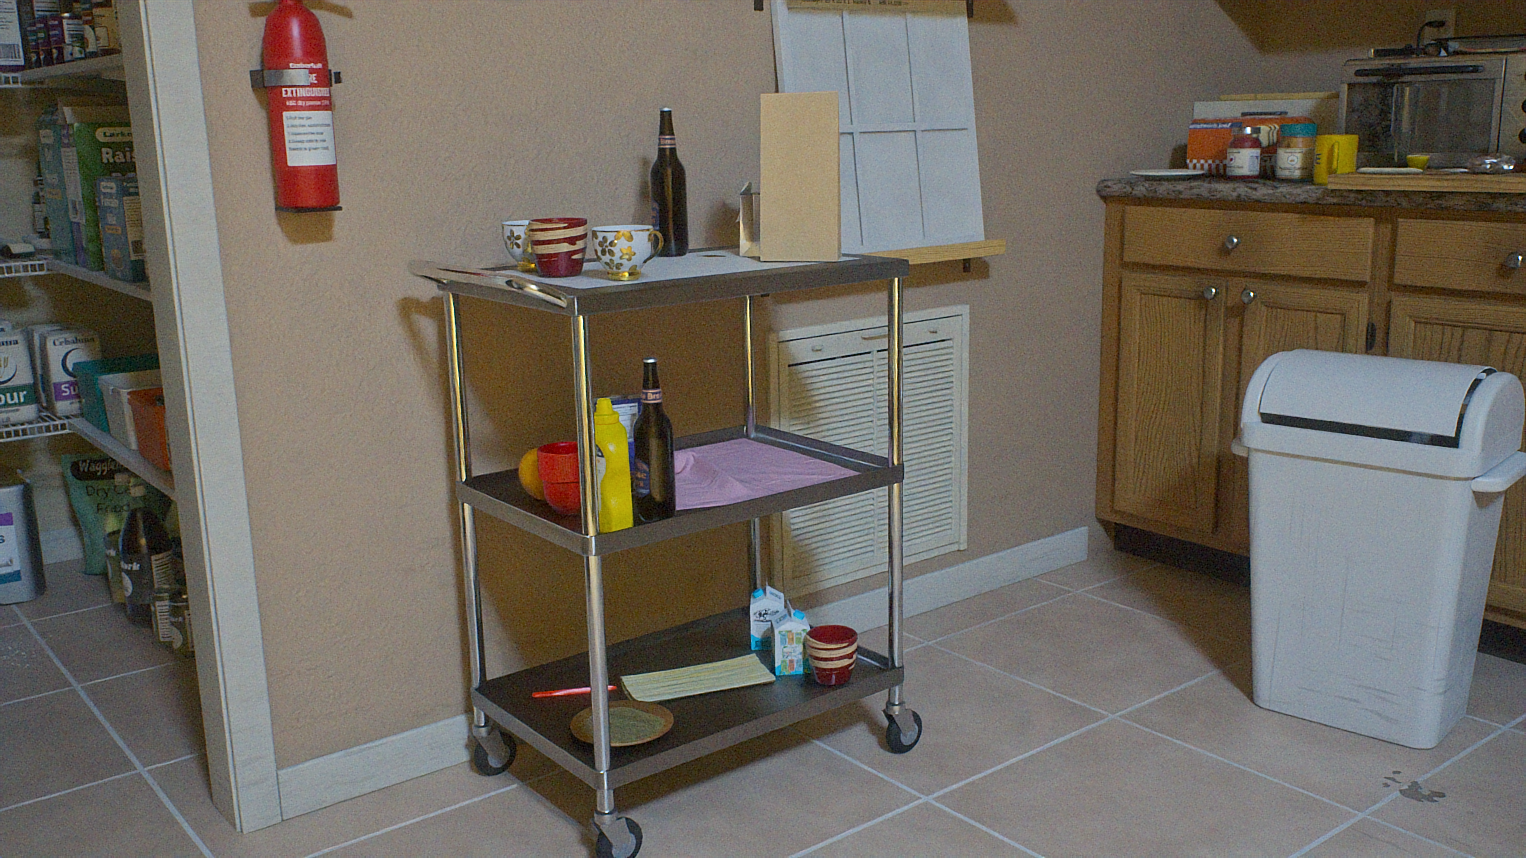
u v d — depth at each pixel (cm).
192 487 206.4
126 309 355.8
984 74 291.8
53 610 319.5
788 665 236.6
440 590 232.4
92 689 274.0
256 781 216.3
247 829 216.7
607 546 192.7
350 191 211.8
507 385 233.9
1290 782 226.0
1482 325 257.6
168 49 191.2
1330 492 235.4
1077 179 315.6
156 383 299.4
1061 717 251.9
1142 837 210.0
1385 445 226.6
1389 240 270.9
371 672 227.0
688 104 247.2
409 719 232.7
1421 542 227.2
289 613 216.7
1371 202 269.2
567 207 235.5
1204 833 210.8
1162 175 308.6
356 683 225.7
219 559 207.1
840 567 287.5
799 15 257.6
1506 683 262.4
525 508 212.7
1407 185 257.4
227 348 202.8
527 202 230.7
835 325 275.7
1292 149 291.6
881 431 289.5
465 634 236.7
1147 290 315.0
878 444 289.5
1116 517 334.6
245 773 215.0
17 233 337.6
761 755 239.6
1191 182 301.4
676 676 235.5
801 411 274.8
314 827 218.4
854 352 280.1
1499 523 240.6
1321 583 240.3
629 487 197.7
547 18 227.5
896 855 206.5
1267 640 249.5
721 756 239.5
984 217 298.8
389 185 215.5
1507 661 272.6
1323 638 242.4
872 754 239.1
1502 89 272.5
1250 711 252.7
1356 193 271.2
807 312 272.3
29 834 218.2
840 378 280.0
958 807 220.3
